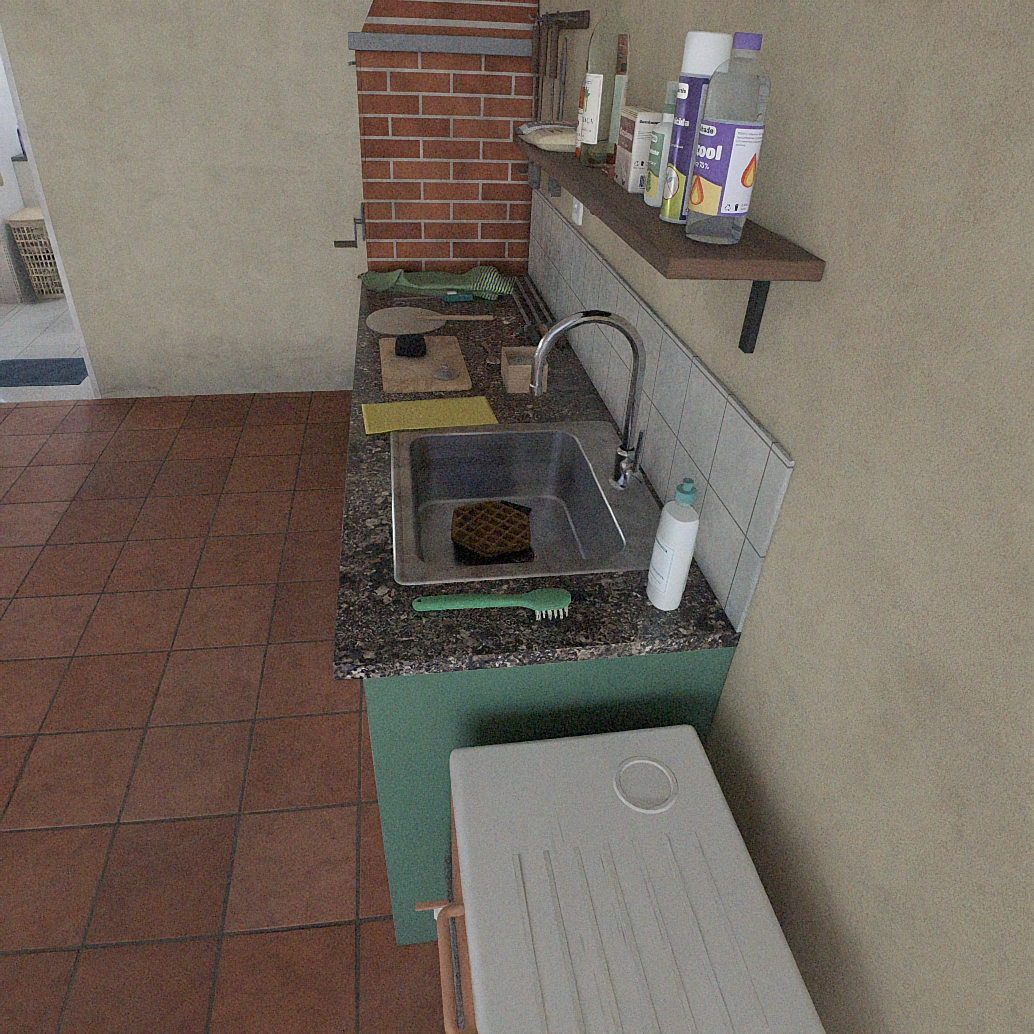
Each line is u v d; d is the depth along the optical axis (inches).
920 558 27.33
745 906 33.20
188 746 75.48
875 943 30.70
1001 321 22.78
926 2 24.70
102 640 87.52
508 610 43.61
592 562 47.74
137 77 112.00
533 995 29.65
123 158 118.47
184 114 116.28
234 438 131.11
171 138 118.01
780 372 37.03
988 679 24.10
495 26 86.91
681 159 35.14
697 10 43.64
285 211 127.87
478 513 61.64
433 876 53.76
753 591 40.93
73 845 65.32
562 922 32.22
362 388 68.64
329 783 72.81
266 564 101.53
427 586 45.11
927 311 26.17
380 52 85.45
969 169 23.57
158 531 106.66
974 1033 24.71
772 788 39.88
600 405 67.85
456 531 58.70
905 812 28.63
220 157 121.01
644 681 44.04
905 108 26.38
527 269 104.14
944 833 26.38
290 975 57.28
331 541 106.66
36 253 184.44
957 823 25.69
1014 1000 22.90
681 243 33.18
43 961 56.53
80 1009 53.82
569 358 77.15
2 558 99.59
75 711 78.27
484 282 93.82
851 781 32.36
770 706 39.81
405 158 92.96
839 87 30.30
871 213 28.94
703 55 32.39
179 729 77.23
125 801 69.61
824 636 34.20
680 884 33.94
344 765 74.72
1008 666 23.21
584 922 32.35
